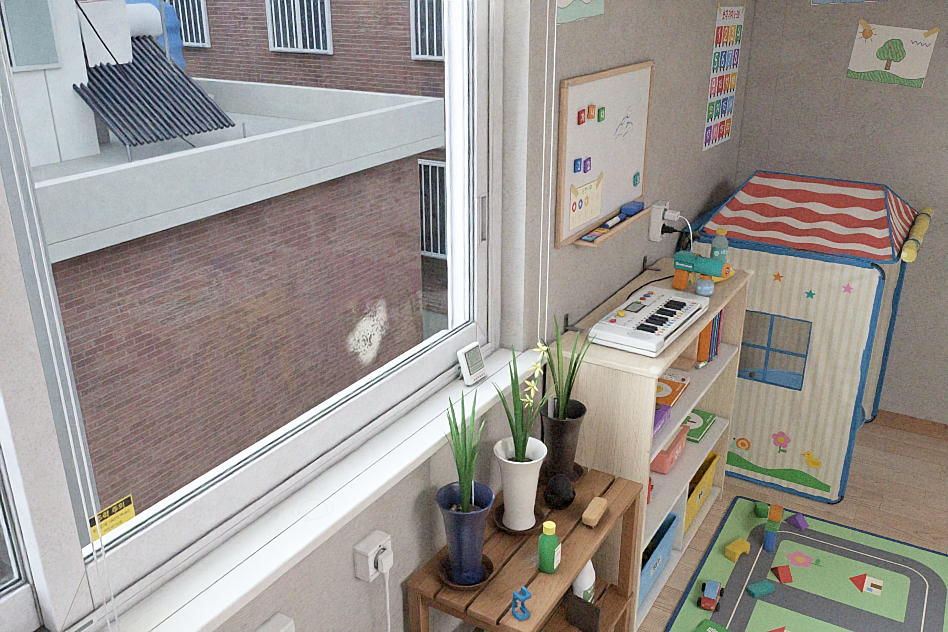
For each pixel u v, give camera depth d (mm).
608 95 2259
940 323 3382
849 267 2783
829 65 3291
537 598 1769
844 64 3263
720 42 3058
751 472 3202
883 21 3150
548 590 1792
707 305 2450
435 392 1929
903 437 3525
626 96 2368
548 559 1826
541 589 1795
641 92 2460
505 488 1946
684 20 2691
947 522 2981
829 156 3397
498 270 2075
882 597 2616
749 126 3519
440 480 1899
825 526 2951
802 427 3042
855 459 3366
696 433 2840
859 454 3401
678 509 2689
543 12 1889
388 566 1662
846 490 3165
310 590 1556
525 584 1811
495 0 1824
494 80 1886
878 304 2767
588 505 2022
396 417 1809
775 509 2805
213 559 1382
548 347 2048
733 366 2900
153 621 1250
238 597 1299
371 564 1647
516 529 1972
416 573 1843
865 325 2815
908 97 3187
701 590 2636
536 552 1909
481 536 1768
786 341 3700
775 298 2942
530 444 1982
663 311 2327
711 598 2563
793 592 2637
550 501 2032
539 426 2322
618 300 2536
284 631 1449
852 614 2546
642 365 2117
